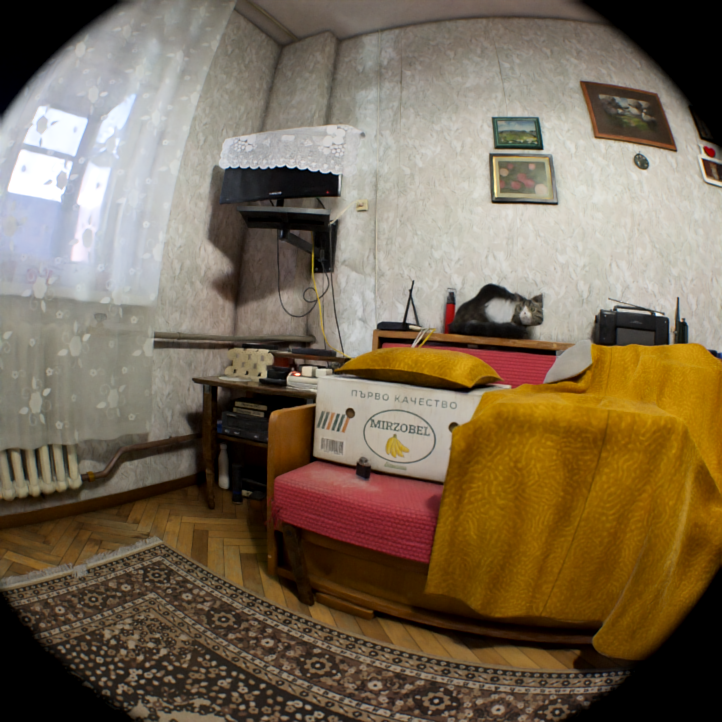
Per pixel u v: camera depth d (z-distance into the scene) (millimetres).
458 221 1542
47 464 963
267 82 1841
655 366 839
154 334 1420
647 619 448
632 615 467
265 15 1511
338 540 898
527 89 1345
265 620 817
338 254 1805
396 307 1674
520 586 650
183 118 1411
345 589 931
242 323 1906
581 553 602
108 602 704
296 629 796
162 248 1343
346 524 861
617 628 478
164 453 1564
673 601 452
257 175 1422
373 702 541
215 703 476
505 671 603
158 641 627
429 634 800
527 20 1274
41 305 919
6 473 801
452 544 737
